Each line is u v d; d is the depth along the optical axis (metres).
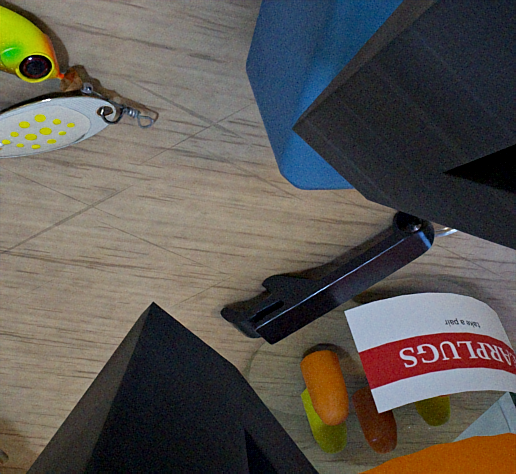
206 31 0.209
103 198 0.239
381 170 0.074
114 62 0.210
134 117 0.215
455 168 0.065
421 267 0.284
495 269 0.293
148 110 0.222
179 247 0.257
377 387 0.255
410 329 0.267
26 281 0.256
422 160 0.066
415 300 0.275
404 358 0.260
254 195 0.248
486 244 0.283
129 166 0.233
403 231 0.258
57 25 0.201
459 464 0.235
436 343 0.263
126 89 0.216
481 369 0.259
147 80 0.215
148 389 0.053
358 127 0.069
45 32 0.202
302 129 0.079
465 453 0.237
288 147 0.180
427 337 0.265
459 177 0.064
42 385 0.292
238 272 0.269
